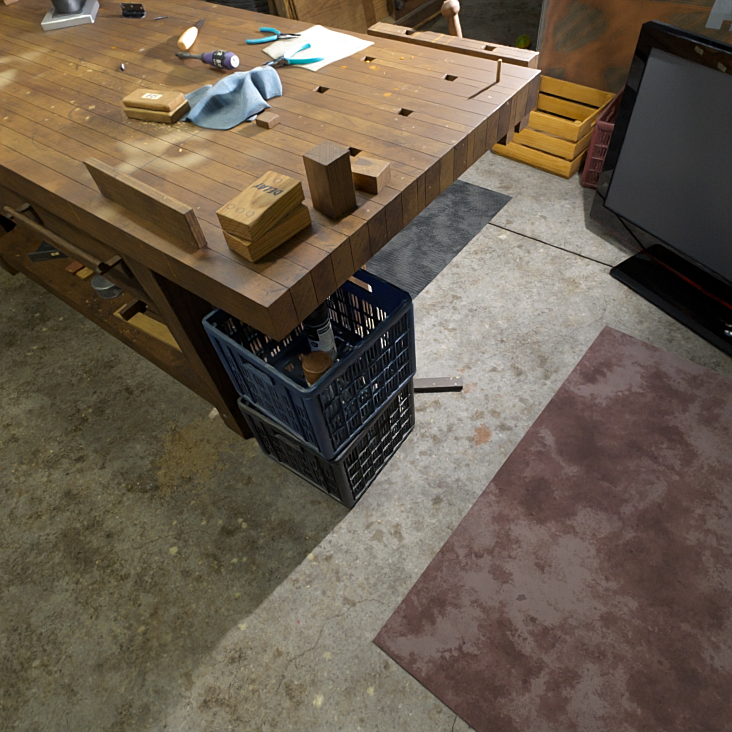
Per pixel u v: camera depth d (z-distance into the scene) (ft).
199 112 3.270
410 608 4.177
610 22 6.750
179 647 4.175
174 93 3.338
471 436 5.067
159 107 3.279
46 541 4.828
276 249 2.483
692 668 3.758
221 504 4.885
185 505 4.914
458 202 7.282
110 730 3.877
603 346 5.554
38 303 6.850
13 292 7.034
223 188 2.838
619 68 7.042
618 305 5.891
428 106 3.164
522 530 4.466
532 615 4.064
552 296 6.067
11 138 3.427
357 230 2.521
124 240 2.787
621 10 6.592
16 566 4.710
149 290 3.807
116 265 4.175
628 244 6.470
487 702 3.752
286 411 3.886
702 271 5.570
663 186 5.505
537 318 5.888
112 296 5.933
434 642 4.015
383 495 4.787
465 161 3.061
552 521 4.488
